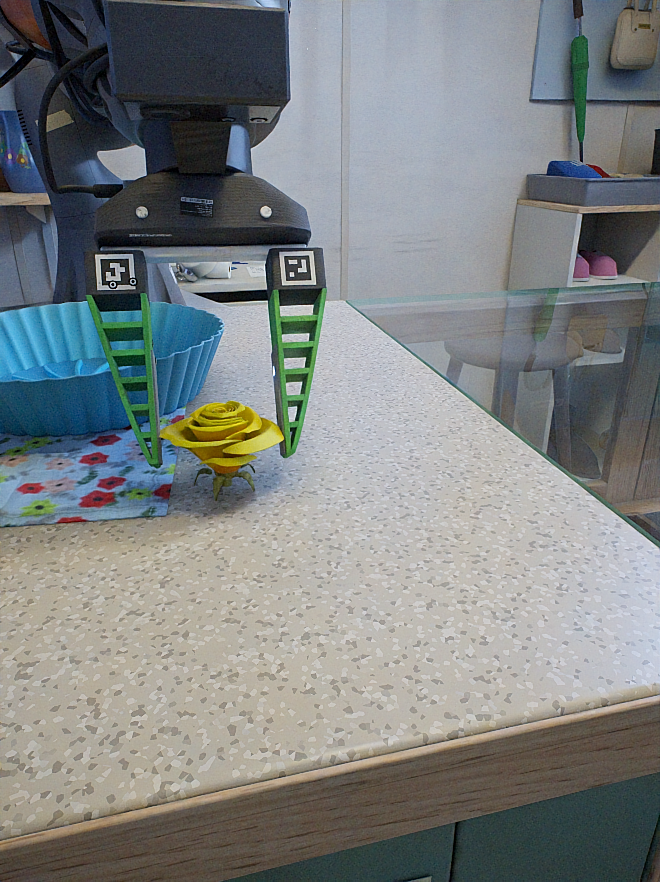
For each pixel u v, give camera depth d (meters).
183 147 0.304
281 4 0.339
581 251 2.014
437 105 1.859
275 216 0.330
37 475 0.350
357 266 1.988
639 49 1.837
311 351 0.338
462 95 1.865
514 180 2.001
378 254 1.989
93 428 0.396
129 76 0.239
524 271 2.025
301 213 0.335
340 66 1.759
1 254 1.740
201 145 0.305
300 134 1.801
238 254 0.341
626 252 1.999
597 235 2.122
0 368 0.492
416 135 1.878
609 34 1.879
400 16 1.747
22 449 0.380
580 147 1.942
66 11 0.455
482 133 1.921
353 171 1.875
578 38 1.810
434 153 1.910
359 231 1.947
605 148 2.032
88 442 0.388
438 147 1.906
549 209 1.866
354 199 1.906
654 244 1.884
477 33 1.810
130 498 0.327
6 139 1.479
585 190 1.736
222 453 0.320
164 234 0.321
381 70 1.787
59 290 1.125
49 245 1.748
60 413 0.381
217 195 0.325
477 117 1.900
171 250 0.334
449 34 1.794
